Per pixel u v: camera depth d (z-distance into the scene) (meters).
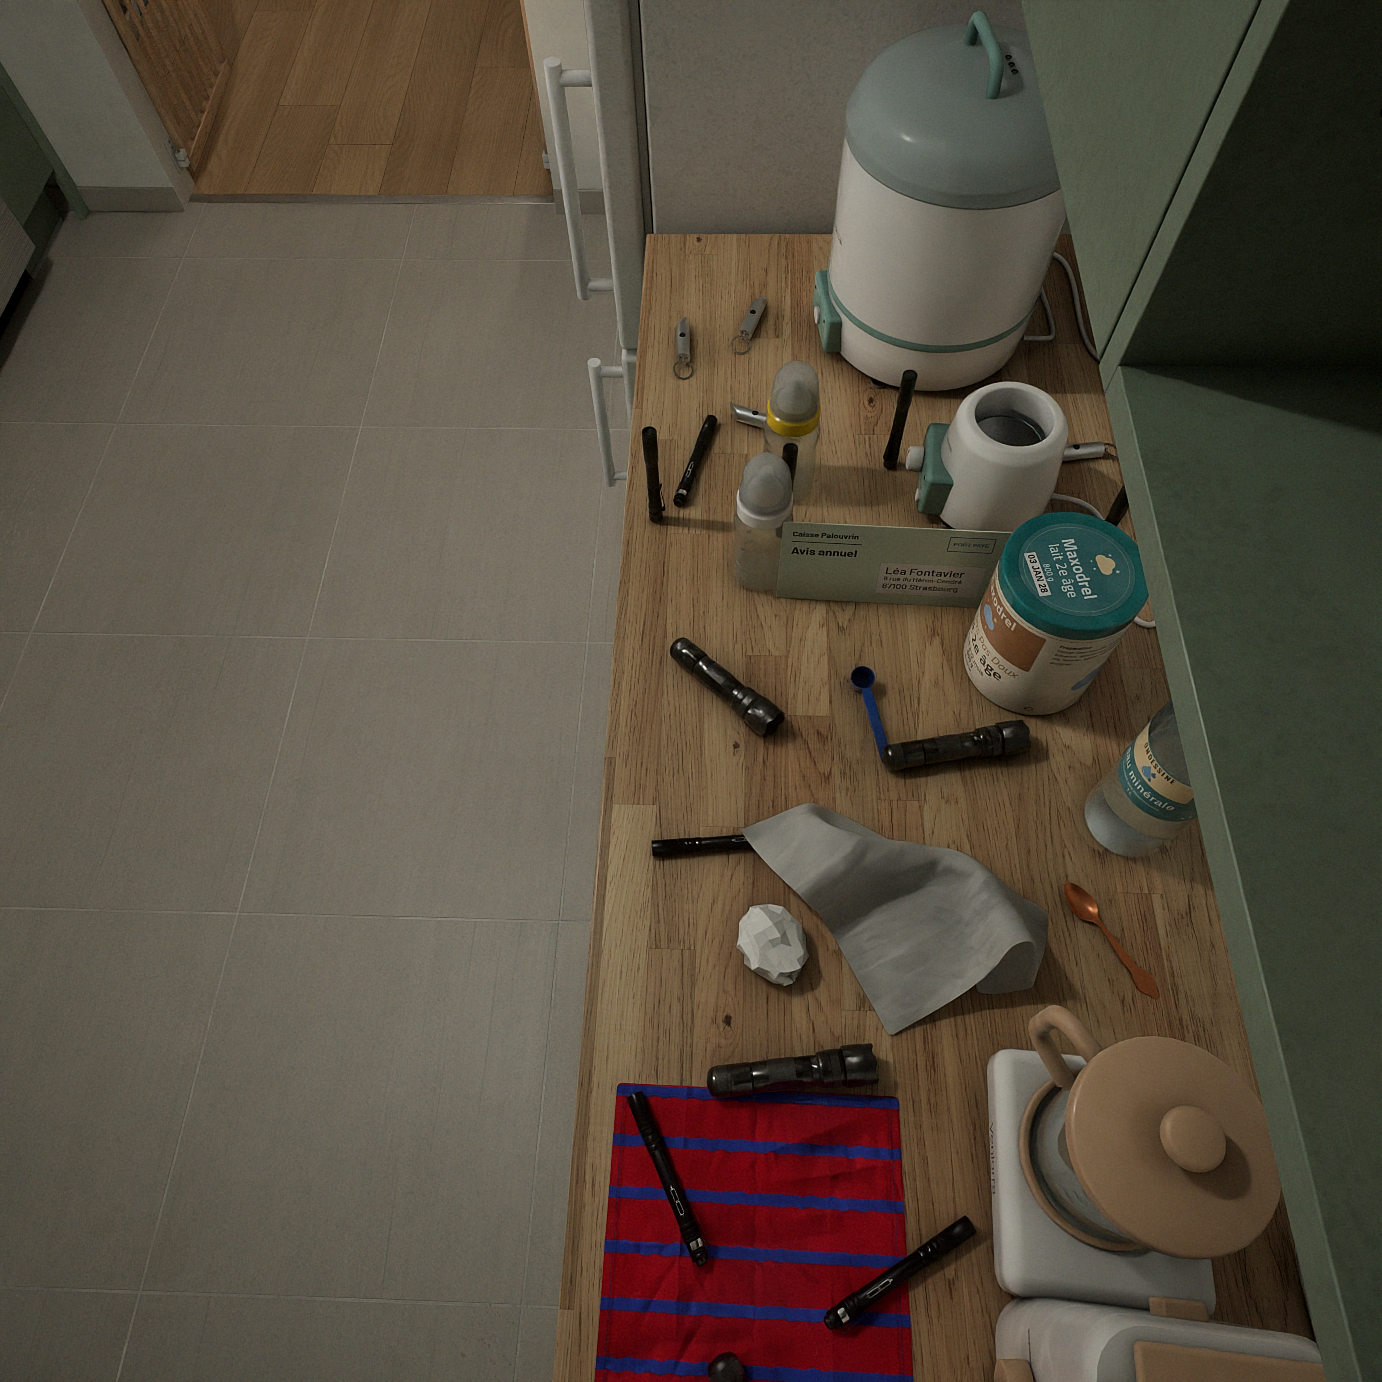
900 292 1.065
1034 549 0.882
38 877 1.887
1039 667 0.904
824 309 1.172
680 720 0.990
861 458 1.144
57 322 2.605
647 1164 0.800
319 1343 1.523
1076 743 0.968
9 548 2.258
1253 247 0.389
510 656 2.093
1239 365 0.440
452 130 2.957
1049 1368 0.611
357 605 2.163
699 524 1.105
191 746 2.011
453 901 1.845
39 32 2.407
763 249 1.318
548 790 1.947
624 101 1.206
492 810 1.929
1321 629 0.375
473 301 2.609
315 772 1.977
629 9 1.127
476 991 1.767
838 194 1.082
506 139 2.931
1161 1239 0.605
